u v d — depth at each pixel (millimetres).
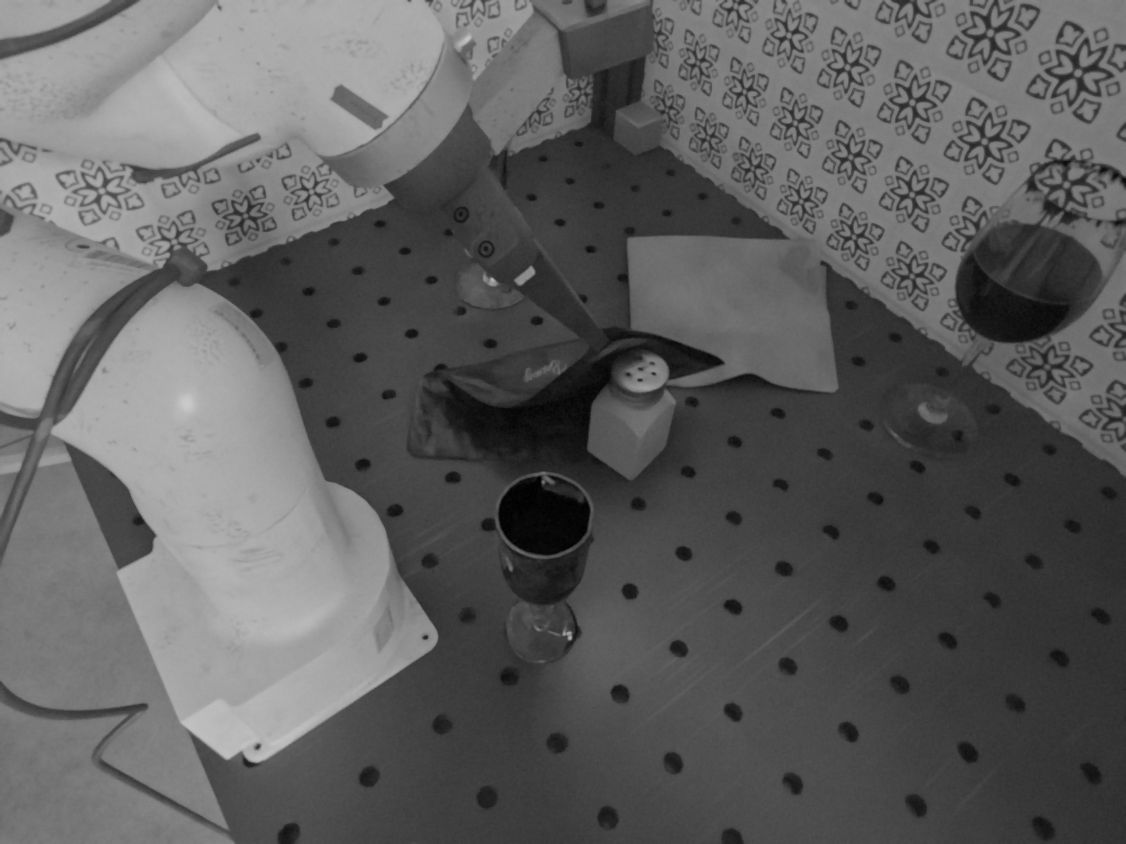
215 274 700
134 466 286
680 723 466
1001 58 521
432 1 657
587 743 457
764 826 433
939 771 453
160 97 278
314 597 409
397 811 432
